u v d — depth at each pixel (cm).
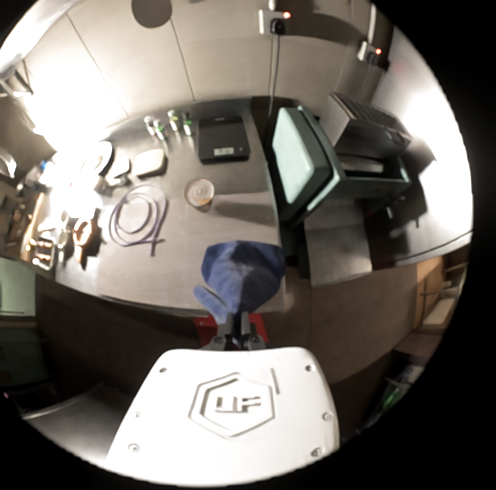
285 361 5.7
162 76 42.2
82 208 53.9
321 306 89.3
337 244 43.3
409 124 15.1
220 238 39.5
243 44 30.4
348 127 20.7
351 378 47.0
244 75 41.7
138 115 55.8
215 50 33.4
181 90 48.5
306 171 27.7
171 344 100.4
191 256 39.2
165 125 61.0
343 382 48.8
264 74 40.0
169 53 34.0
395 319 53.1
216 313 18.5
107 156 58.8
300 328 87.2
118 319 114.0
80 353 102.1
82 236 48.1
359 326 70.3
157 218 44.8
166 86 46.4
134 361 96.8
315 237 46.2
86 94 42.2
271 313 97.2
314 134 29.8
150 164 50.2
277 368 5.4
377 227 43.5
